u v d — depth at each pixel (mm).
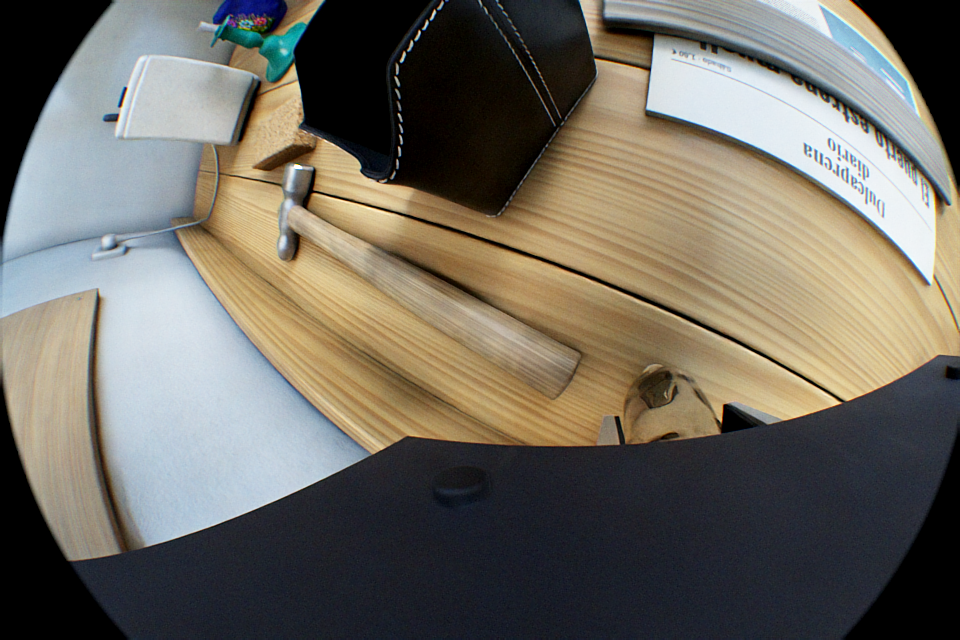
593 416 171
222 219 369
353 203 222
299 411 187
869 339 75
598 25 117
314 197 242
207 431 129
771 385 119
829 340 95
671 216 132
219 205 373
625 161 136
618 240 147
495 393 197
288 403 189
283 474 134
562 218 158
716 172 115
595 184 146
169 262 299
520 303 178
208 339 207
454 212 184
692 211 127
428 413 197
